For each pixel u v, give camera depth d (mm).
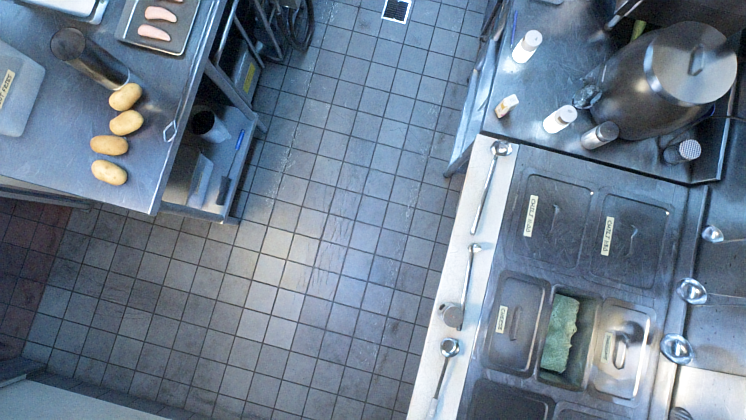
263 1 1713
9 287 2086
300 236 2130
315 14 2268
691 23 1054
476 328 1249
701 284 1182
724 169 1209
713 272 1153
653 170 1308
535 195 1297
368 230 2137
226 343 2066
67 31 1105
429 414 1201
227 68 1881
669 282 1269
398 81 2230
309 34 2186
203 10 1311
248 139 1930
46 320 2070
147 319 2076
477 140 1314
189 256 2113
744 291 1044
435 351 1240
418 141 2193
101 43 1295
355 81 2227
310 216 2142
